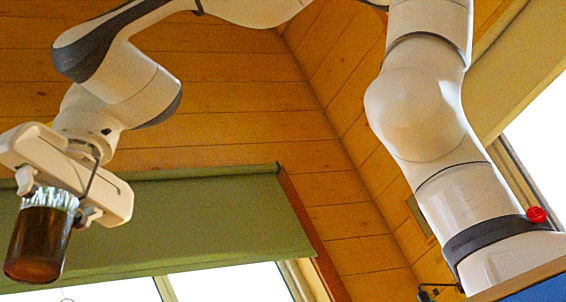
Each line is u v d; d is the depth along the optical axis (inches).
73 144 54.65
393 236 141.33
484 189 47.13
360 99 143.08
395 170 138.84
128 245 119.56
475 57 119.19
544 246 44.78
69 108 55.71
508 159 126.15
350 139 146.54
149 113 55.89
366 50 140.19
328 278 130.60
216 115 140.53
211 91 142.95
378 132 47.99
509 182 125.80
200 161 134.09
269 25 56.42
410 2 51.39
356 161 146.12
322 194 140.22
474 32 121.91
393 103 46.22
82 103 56.09
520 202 124.72
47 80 131.16
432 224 48.11
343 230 137.84
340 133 148.43
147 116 56.09
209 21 151.71
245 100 144.86
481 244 45.71
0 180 116.04
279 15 55.96
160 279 124.96
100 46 52.85
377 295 133.43
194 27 149.44
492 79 118.54
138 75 54.53
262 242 128.68
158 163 130.76
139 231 121.46
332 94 148.60
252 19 55.49
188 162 133.07
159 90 55.45
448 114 47.49
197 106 139.98
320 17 148.15
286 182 137.66
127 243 119.67
